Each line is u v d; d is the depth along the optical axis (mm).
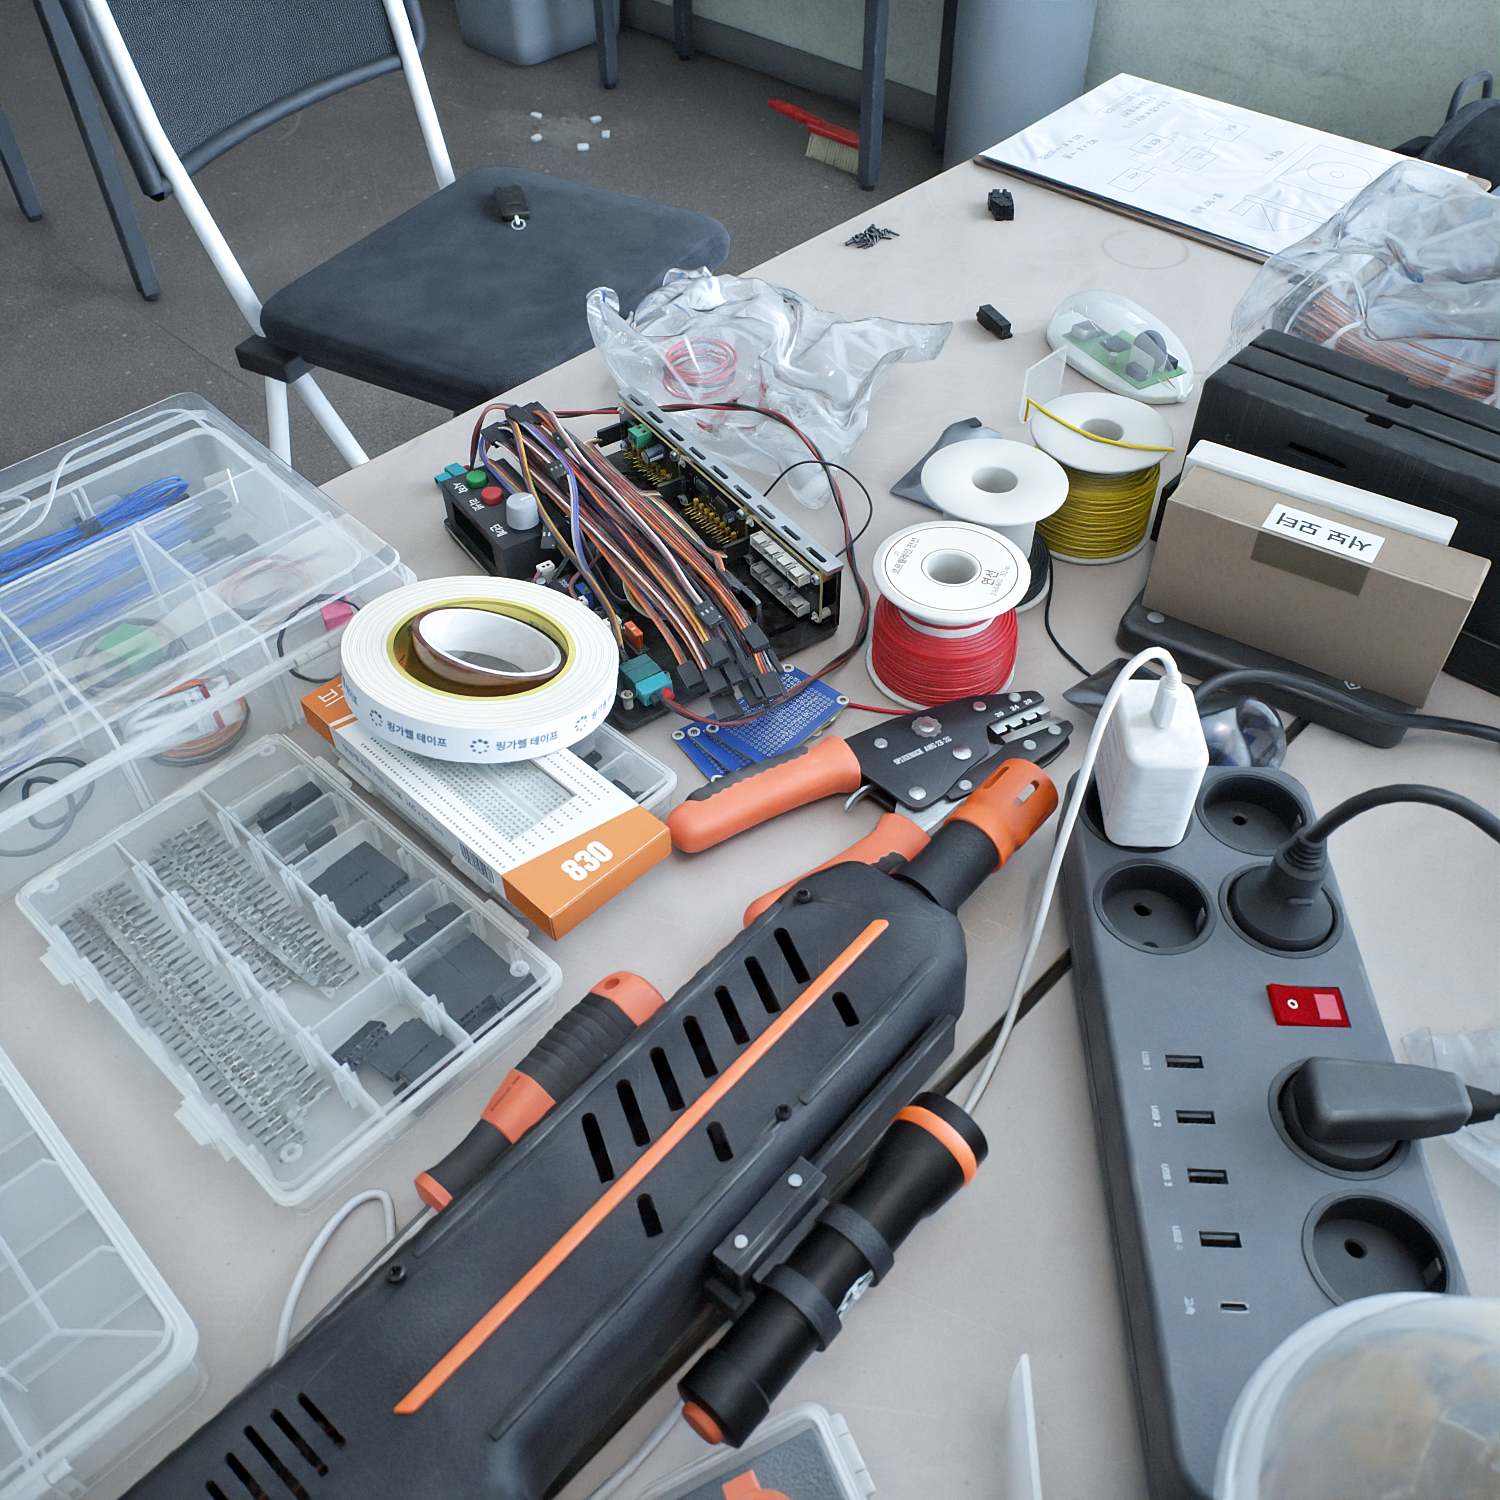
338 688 608
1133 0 2400
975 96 2415
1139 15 2406
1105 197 1009
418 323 1400
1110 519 700
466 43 3231
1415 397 645
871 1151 491
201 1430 384
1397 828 591
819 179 2703
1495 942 549
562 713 570
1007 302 912
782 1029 459
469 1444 373
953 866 520
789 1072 448
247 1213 478
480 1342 392
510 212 1551
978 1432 425
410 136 2876
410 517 756
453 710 561
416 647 583
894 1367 439
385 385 1413
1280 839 556
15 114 2988
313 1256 461
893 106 2876
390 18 1587
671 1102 492
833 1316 406
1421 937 551
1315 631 624
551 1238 414
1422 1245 430
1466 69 2088
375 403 2162
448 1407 380
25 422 2139
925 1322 448
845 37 2881
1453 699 645
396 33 1595
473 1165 465
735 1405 387
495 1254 411
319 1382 388
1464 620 580
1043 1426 426
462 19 3189
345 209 2641
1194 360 858
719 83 3051
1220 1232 427
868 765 601
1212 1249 423
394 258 1499
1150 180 1020
